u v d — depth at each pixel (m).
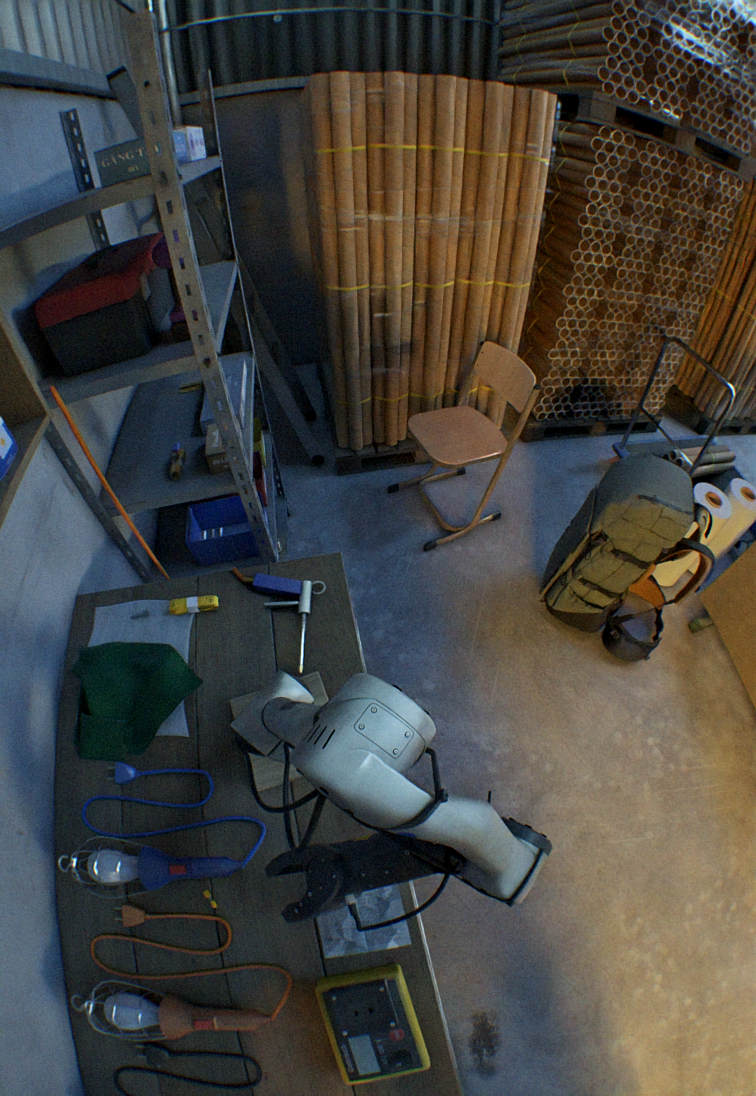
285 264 2.320
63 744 0.614
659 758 1.304
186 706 0.676
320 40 1.256
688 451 1.897
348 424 2.039
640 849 1.107
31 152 0.528
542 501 2.093
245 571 0.845
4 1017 0.218
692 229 1.376
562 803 1.251
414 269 1.490
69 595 0.783
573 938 0.948
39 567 0.688
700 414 2.438
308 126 1.170
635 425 2.487
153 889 0.451
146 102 0.348
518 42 1.130
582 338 1.872
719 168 1.109
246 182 1.849
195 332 0.674
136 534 0.795
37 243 0.642
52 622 0.702
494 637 1.658
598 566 1.310
